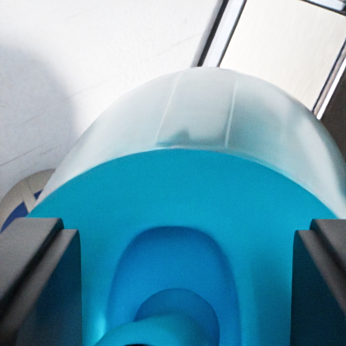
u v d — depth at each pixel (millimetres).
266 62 387
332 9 390
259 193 106
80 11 342
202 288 108
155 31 363
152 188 103
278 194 108
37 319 68
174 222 100
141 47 364
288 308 101
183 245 107
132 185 105
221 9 370
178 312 101
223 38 371
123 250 100
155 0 355
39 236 84
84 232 103
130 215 100
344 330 65
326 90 411
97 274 100
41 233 85
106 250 100
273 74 393
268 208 104
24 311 64
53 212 109
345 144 416
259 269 100
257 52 382
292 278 97
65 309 84
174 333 72
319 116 416
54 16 338
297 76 401
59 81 355
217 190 103
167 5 359
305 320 86
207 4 367
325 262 79
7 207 365
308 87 408
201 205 101
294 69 397
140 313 105
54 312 77
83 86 361
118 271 106
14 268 72
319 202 115
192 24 369
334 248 80
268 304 100
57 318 79
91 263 101
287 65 394
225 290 108
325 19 390
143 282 108
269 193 107
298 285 92
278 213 105
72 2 338
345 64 404
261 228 102
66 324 85
